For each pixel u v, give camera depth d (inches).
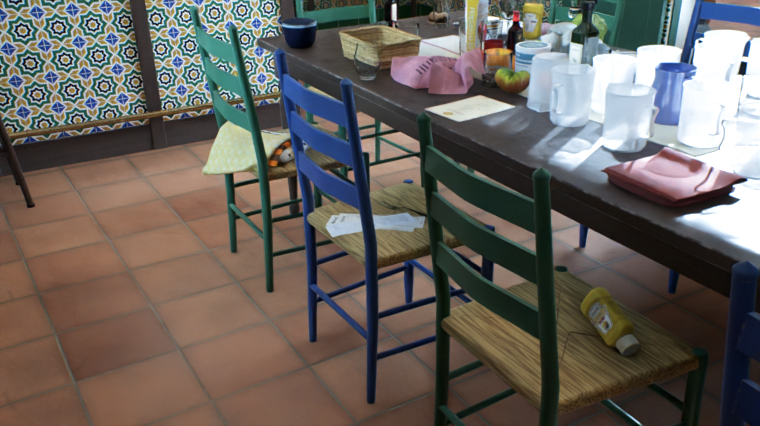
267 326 102.39
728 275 58.92
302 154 87.15
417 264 102.30
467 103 89.69
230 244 121.13
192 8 105.55
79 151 156.61
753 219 60.89
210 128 168.37
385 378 91.90
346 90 72.17
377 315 83.59
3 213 136.24
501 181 79.82
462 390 89.69
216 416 86.59
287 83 83.22
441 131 83.20
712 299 107.00
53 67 149.58
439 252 67.15
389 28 111.25
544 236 52.77
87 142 156.75
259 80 170.72
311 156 108.72
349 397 88.89
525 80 90.99
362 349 97.24
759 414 41.48
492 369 65.11
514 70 99.48
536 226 52.77
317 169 83.23
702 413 86.17
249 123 100.01
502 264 57.63
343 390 90.04
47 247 124.37
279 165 105.78
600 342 66.97
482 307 72.17
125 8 152.22
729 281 58.97
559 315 70.81
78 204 139.14
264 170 102.76
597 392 61.36
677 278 107.40
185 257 120.30
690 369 65.25
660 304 105.92
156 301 108.78
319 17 139.51
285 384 91.29
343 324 102.41
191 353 97.39
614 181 67.23
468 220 59.89
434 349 96.99
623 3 125.69
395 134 170.57
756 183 67.11
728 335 41.31
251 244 123.81
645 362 64.43
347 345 98.09
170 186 145.92
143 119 161.08
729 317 40.87
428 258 118.48
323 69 104.89
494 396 79.39
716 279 59.90
